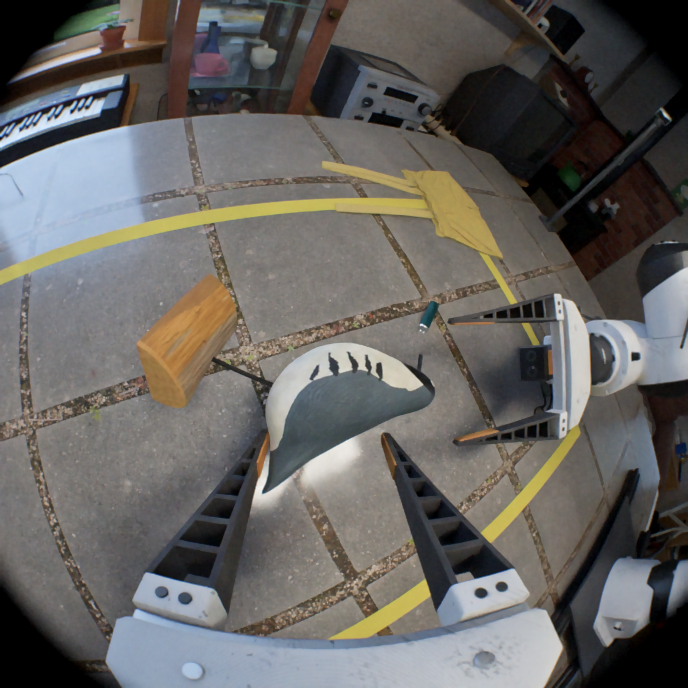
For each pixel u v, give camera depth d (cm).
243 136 42.1
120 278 25.8
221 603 6.4
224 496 10.9
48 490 15.2
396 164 54.4
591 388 27.2
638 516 43.6
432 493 12.5
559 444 39.8
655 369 22.3
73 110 37.3
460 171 65.9
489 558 8.2
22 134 29.6
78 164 28.2
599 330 26.1
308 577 21.4
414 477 14.2
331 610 20.4
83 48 36.9
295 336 31.0
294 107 74.6
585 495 38.0
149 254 28.2
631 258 166.0
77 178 27.4
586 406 47.3
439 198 53.4
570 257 75.1
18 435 15.4
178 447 22.4
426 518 10.4
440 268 44.4
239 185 36.9
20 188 22.5
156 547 17.8
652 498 49.7
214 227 32.7
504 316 22.1
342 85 65.8
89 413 19.9
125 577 15.2
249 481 12.3
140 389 22.9
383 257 40.6
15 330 18.3
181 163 35.0
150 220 29.7
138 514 18.5
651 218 136.6
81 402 19.9
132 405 22.1
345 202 42.9
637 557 35.3
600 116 132.1
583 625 22.9
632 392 61.9
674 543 104.6
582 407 23.5
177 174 34.0
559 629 22.3
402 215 46.8
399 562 24.7
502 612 5.9
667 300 20.0
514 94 78.9
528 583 27.6
